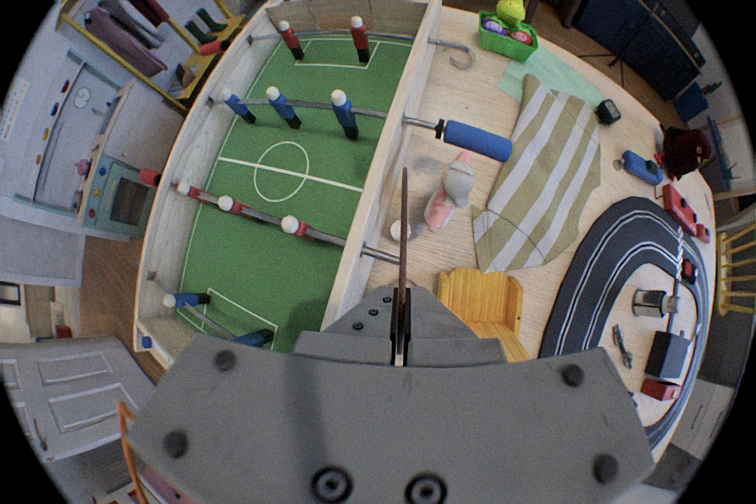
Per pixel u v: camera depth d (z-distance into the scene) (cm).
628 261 24.0
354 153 29.6
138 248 107.6
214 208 31.9
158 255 26.6
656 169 20.8
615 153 26.7
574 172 27.4
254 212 23.6
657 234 22.8
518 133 28.4
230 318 29.5
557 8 86.0
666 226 22.5
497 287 27.5
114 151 66.7
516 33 26.7
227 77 28.6
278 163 31.0
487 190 29.7
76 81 32.8
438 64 32.9
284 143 31.3
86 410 37.0
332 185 29.5
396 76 30.3
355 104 30.5
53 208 41.2
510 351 20.6
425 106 32.3
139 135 79.2
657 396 14.6
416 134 31.9
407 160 31.7
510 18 24.6
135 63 63.3
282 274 29.1
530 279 27.6
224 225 31.3
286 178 30.5
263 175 31.2
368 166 29.1
